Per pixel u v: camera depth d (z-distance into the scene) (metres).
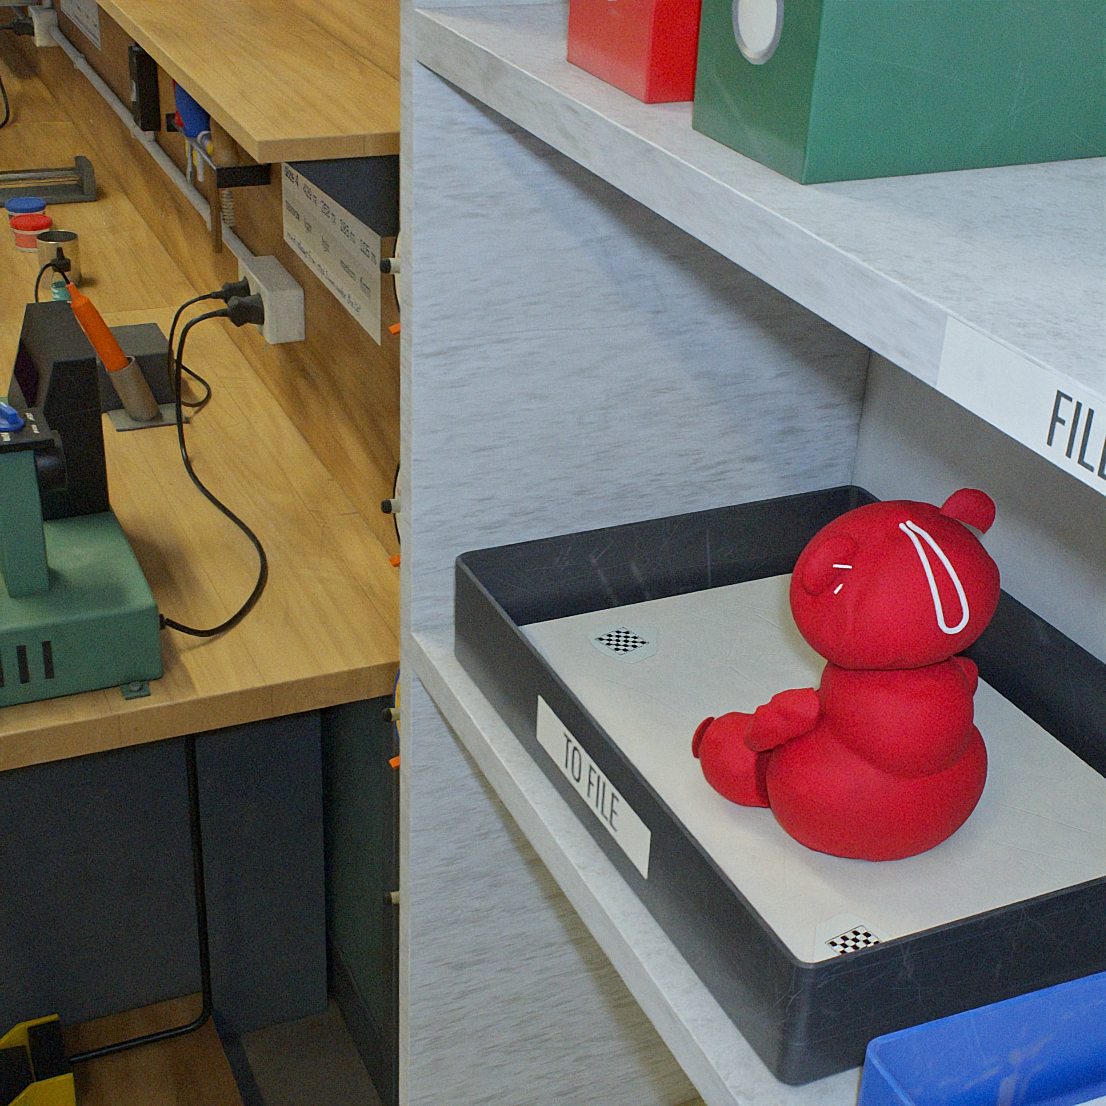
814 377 0.936
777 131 0.534
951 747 0.686
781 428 0.943
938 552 0.651
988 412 0.422
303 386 2.078
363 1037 2.391
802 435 0.951
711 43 0.561
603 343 0.870
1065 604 0.826
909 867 0.716
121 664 1.591
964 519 0.674
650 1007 0.682
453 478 0.869
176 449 2.074
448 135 0.784
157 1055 2.277
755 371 0.917
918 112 0.532
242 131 1.418
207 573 1.805
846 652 0.663
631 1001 1.108
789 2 0.516
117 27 2.796
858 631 0.655
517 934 1.037
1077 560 0.813
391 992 1.900
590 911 0.726
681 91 0.614
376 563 1.842
